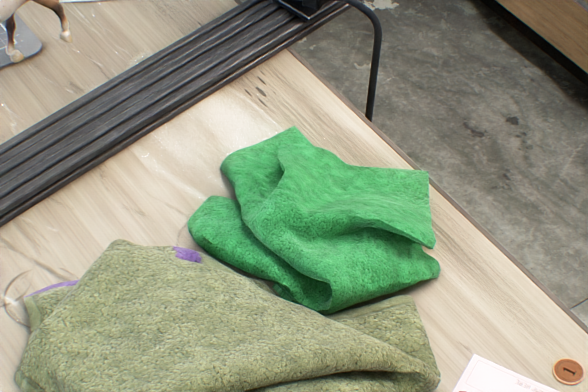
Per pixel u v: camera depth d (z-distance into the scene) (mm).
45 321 938
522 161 2513
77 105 1128
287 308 942
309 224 1002
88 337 928
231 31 1211
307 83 1196
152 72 1164
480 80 2680
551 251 2348
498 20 2830
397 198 1083
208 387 870
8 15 1098
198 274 960
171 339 910
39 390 923
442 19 2820
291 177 1032
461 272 1042
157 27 1244
